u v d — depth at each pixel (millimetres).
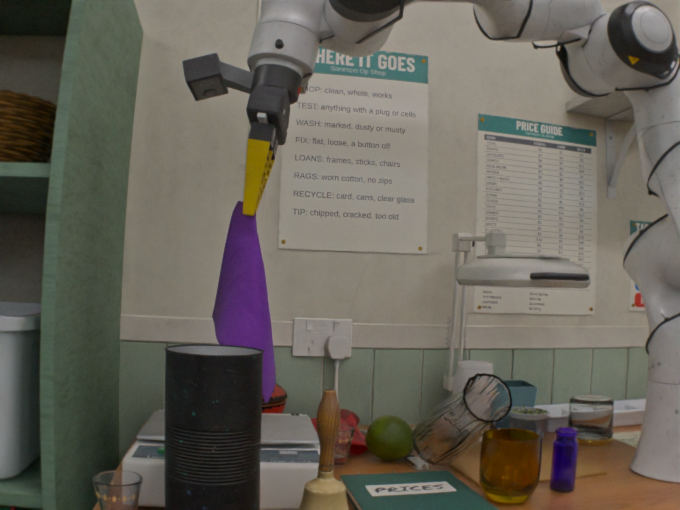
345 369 1184
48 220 667
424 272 1226
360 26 726
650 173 840
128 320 1111
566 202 1291
